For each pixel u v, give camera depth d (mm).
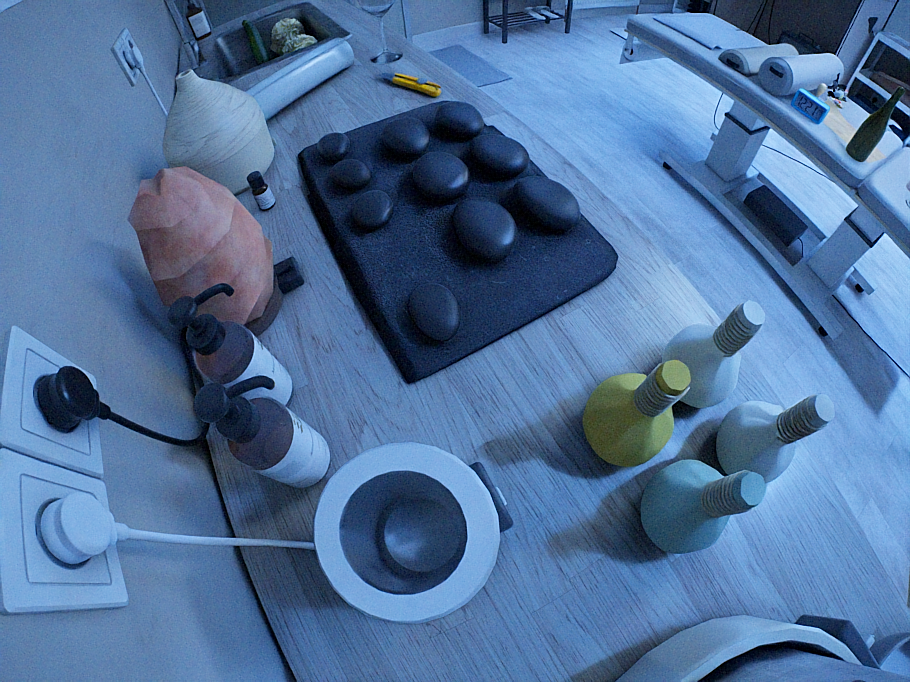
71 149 296
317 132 618
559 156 549
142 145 516
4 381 148
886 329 1313
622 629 274
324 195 518
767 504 308
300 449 290
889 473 1015
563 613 287
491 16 2597
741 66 1127
